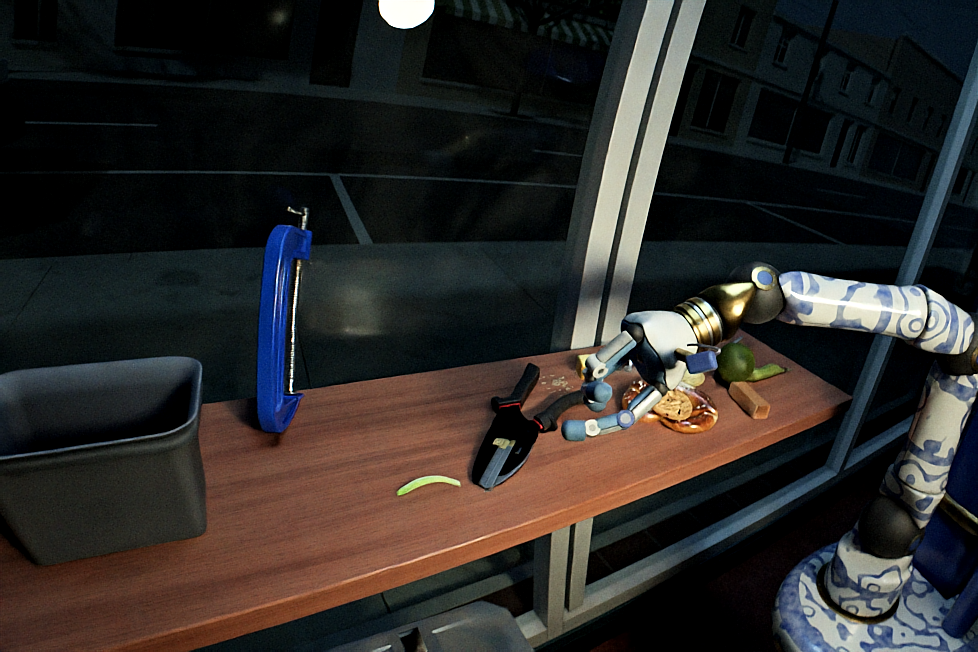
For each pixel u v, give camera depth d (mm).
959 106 1876
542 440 653
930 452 779
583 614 1285
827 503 2350
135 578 239
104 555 233
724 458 781
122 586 226
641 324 524
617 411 775
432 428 589
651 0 756
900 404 3327
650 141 906
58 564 199
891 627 843
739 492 2094
